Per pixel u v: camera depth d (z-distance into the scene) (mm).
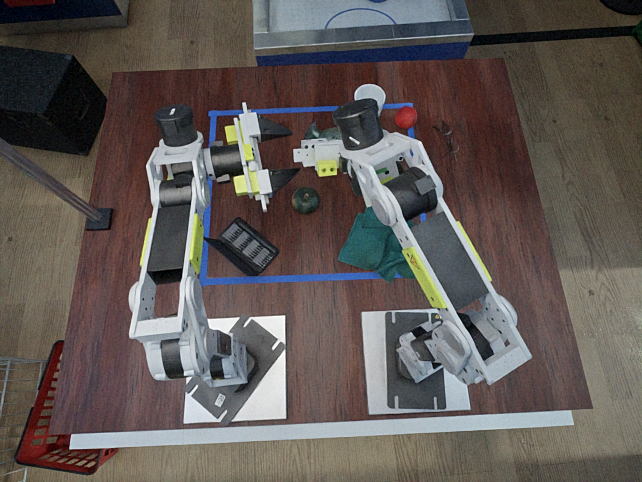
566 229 1986
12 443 1658
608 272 1908
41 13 2319
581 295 1869
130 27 2464
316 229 1055
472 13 2496
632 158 2127
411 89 1214
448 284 489
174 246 570
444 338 517
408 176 501
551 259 1024
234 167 709
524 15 2489
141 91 1215
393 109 1189
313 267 1019
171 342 535
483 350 532
